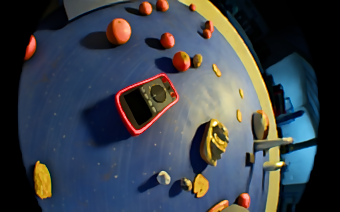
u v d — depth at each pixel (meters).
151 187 0.181
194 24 0.487
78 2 0.131
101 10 0.222
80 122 0.147
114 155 0.166
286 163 4.794
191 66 0.340
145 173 0.184
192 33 0.430
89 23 0.193
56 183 0.092
